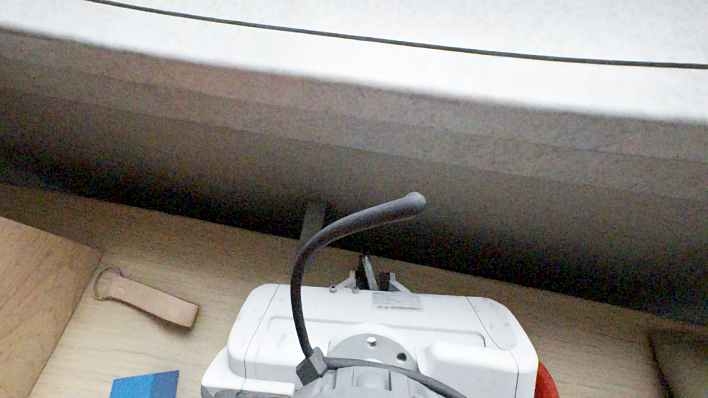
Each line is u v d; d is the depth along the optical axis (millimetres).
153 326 297
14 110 309
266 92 159
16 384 269
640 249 286
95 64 170
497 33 150
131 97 222
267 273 314
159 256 325
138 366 284
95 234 338
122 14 164
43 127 328
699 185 182
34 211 351
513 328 169
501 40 148
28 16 164
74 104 273
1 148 412
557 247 318
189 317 277
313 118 198
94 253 317
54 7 167
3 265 246
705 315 399
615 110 130
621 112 129
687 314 410
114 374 283
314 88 149
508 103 134
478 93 136
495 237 328
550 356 275
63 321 297
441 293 299
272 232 492
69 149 366
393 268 311
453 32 151
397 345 154
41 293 275
